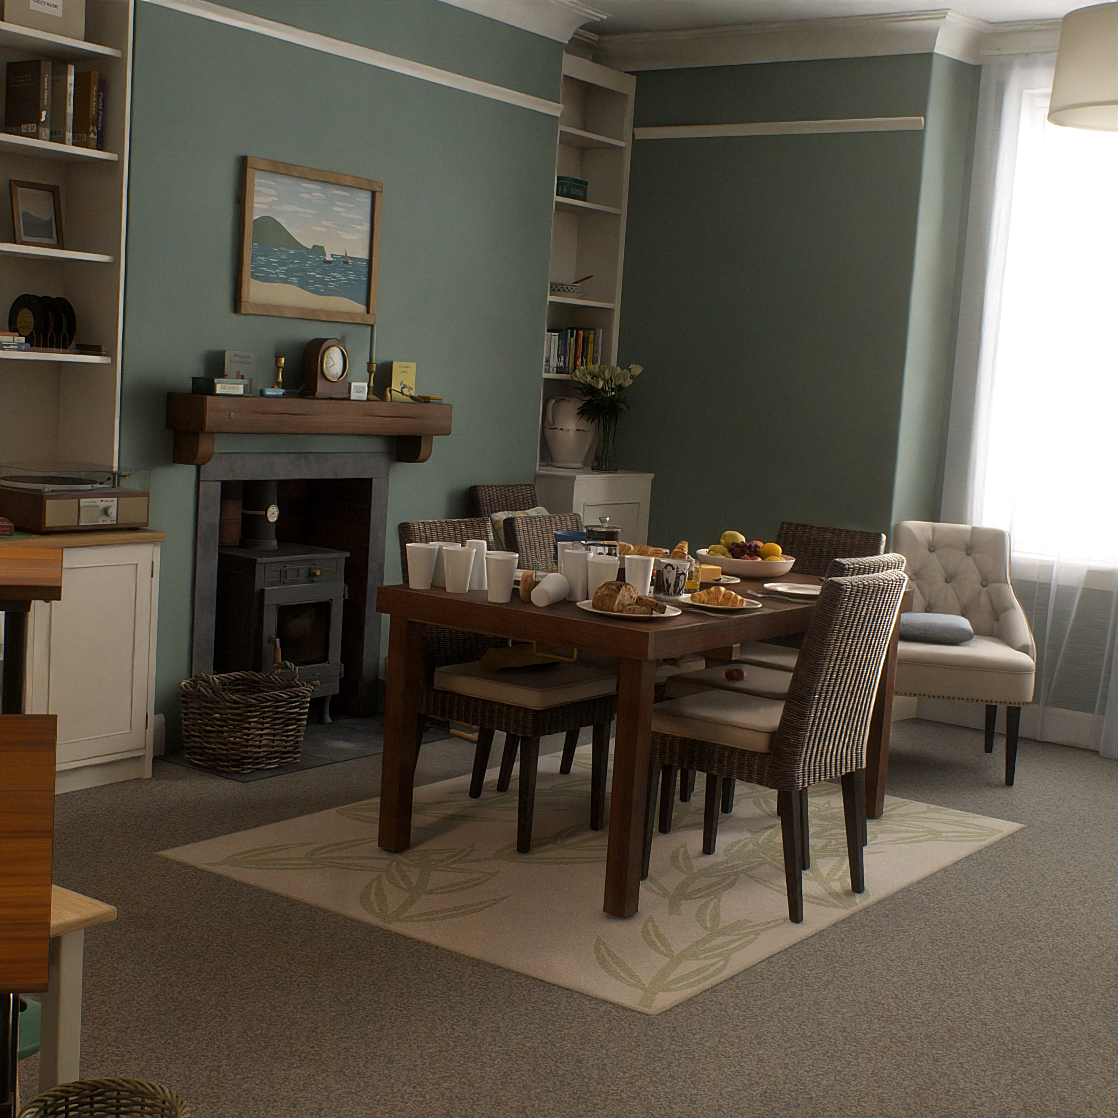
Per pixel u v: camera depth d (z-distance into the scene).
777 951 4.096
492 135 6.720
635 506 7.541
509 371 6.997
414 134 6.342
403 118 6.282
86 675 5.114
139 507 5.247
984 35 6.811
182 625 5.689
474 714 4.836
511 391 7.024
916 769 6.209
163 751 5.663
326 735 6.113
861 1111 3.221
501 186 6.806
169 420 5.509
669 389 7.541
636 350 7.634
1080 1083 3.422
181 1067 3.219
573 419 7.473
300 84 5.832
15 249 5.016
